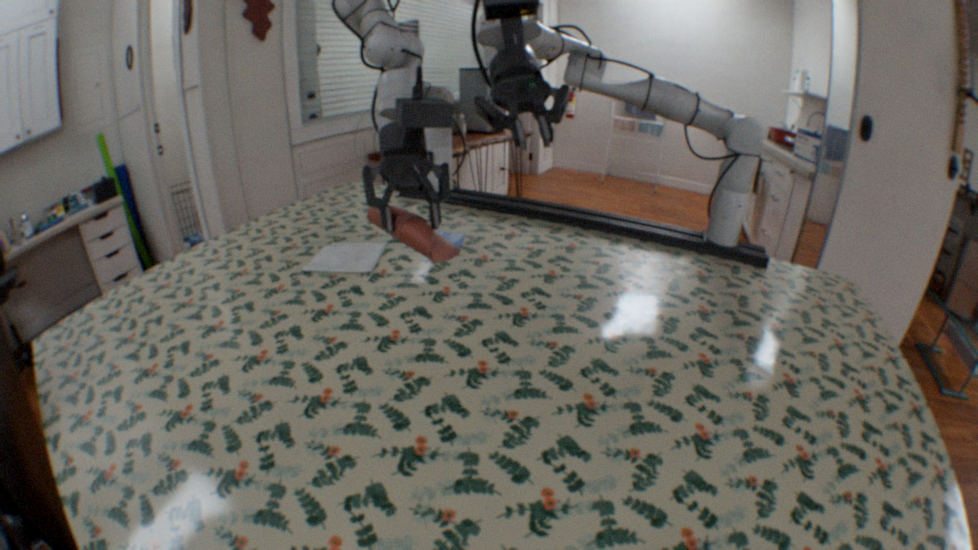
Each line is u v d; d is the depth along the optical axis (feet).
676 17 11.368
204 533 0.901
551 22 13.010
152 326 1.934
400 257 2.844
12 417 0.829
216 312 2.130
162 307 2.139
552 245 3.049
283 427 1.405
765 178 7.757
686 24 11.316
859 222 3.647
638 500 1.140
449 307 2.257
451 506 1.155
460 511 1.138
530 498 1.183
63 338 1.660
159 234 6.535
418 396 1.624
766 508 0.998
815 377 1.565
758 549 0.863
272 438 1.345
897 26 2.185
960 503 0.515
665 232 3.101
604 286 2.478
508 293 2.400
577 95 14.648
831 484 0.991
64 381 1.324
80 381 1.368
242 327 2.008
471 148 7.271
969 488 1.571
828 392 1.449
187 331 1.927
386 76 1.834
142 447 1.143
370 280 2.533
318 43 12.918
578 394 1.633
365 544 1.000
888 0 2.087
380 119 1.843
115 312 2.030
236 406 1.470
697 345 1.901
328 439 1.379
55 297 5.313
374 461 1.306
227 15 3.445
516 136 1.445
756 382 1.602
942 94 2.104
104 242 5.462
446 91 3.513
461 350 1.911
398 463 1.306
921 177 2.806
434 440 1.413
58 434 1.003
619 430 1.438
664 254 2.931
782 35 9.590
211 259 2.828
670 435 1.388
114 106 5.885
